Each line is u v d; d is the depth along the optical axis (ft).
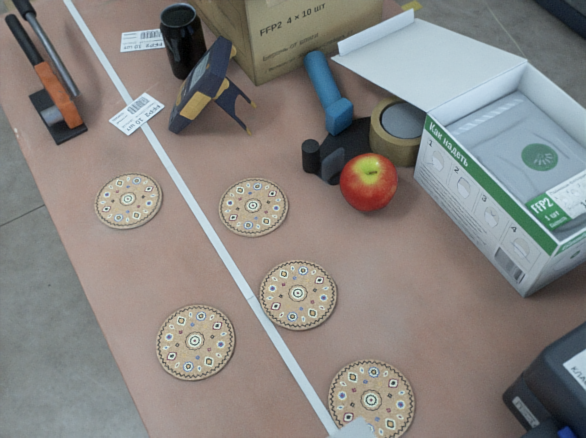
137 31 3.607
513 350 2.415
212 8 3.332
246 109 3.216
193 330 2.537
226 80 2.772
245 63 3.268
